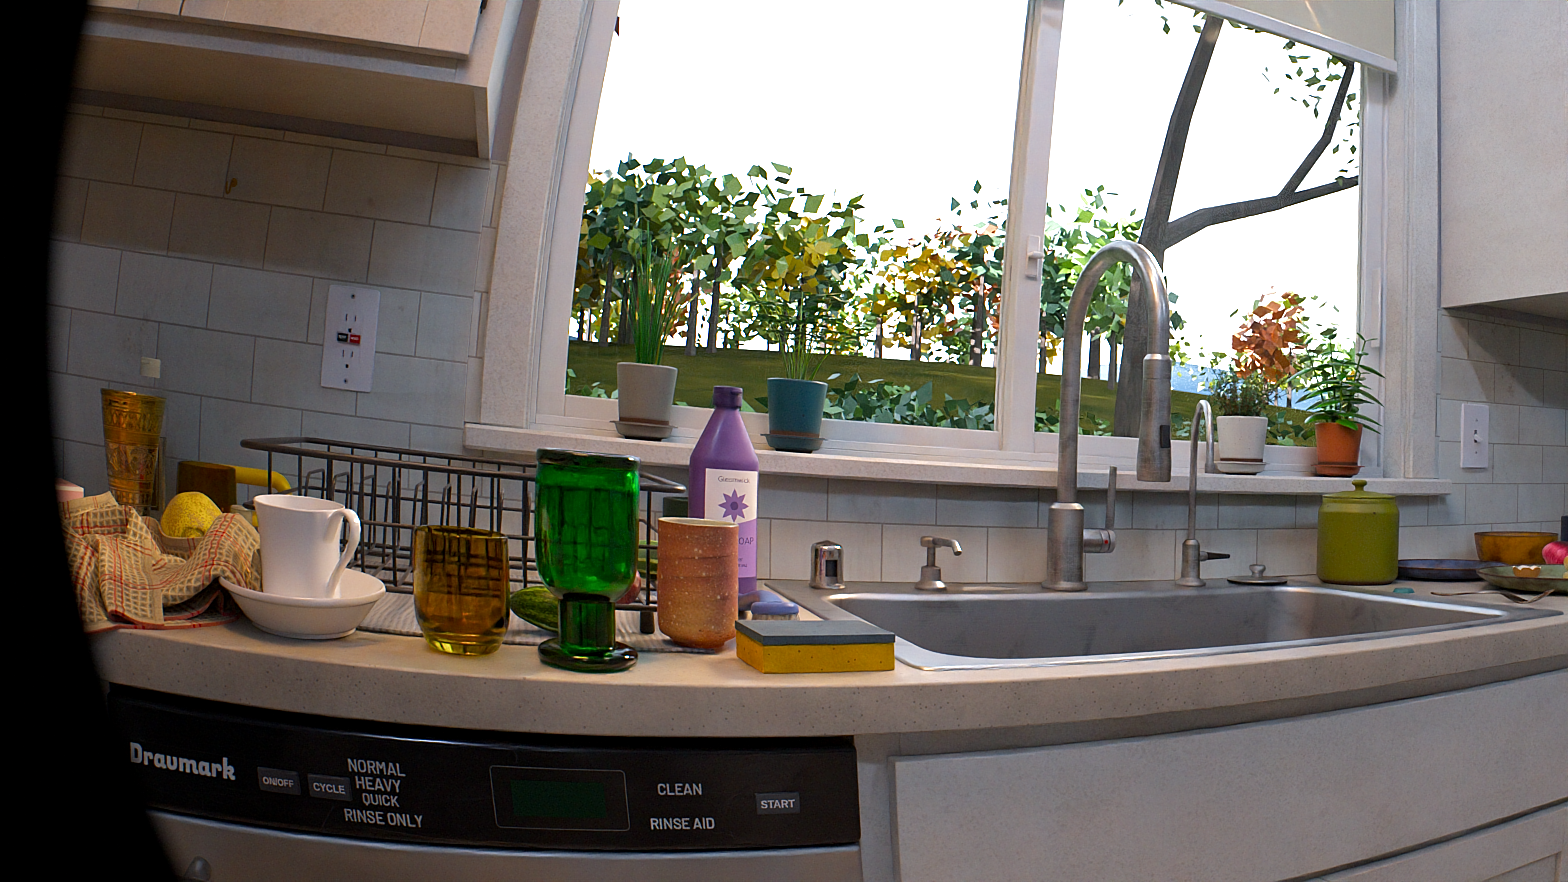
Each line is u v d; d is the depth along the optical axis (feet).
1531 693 3.961
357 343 3.035
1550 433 7.341
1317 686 3.252
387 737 1.639
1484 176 6.608
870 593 4.015
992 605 4.320
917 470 4.477
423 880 1.625
